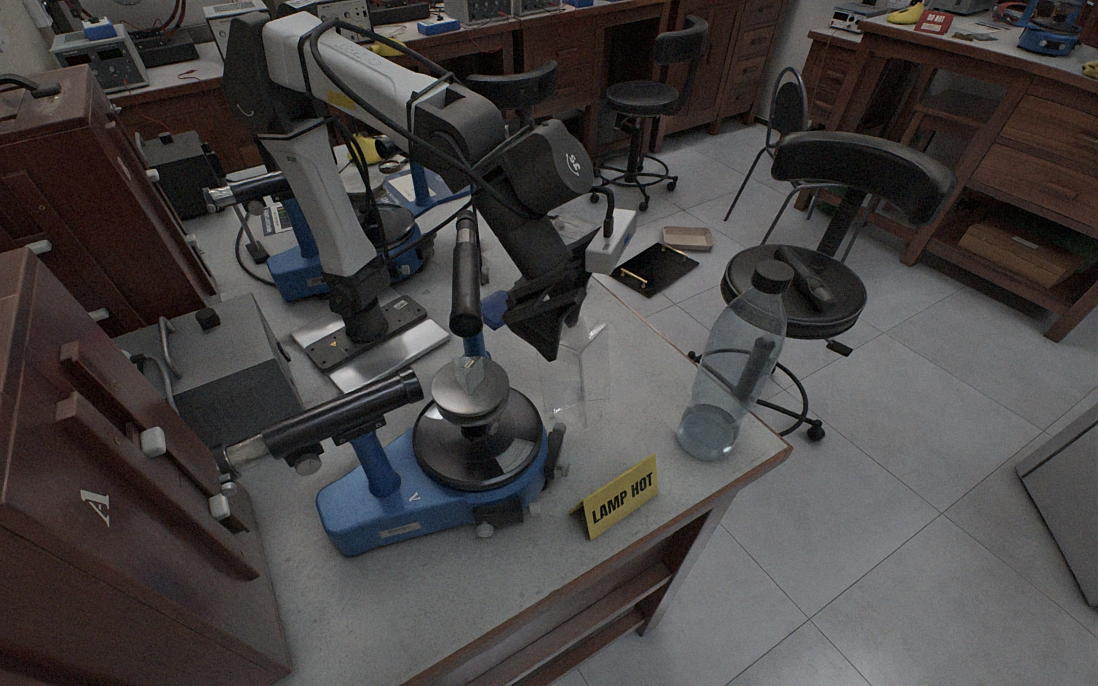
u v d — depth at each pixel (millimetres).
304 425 443
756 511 1548
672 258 2438
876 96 2649
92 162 573
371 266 730
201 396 612
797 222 2652
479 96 482
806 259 1410
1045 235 2211
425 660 513
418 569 578
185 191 1090
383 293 910
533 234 506
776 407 1694
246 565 480
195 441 529
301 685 500
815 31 2636
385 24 2310
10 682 292
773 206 2770
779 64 3277
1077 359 1929
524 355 808
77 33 1775
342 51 475
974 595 1358
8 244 573
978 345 1998
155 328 677
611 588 944
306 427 444
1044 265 1951
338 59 471
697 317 2165
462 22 2284
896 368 1929
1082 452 1385
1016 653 1258
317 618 544
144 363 631
